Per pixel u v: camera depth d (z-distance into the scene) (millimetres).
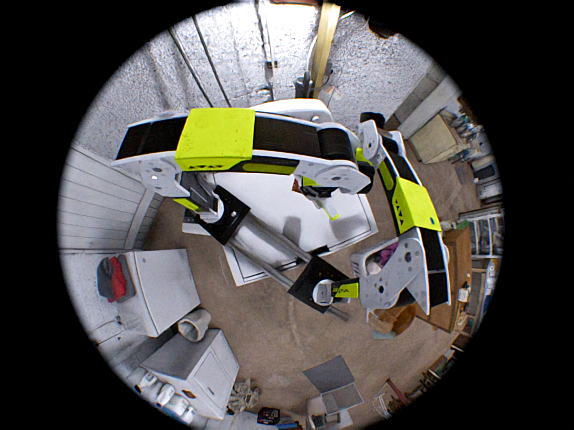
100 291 469
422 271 97
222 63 469
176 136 106
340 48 445
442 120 908
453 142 898
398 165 168
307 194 284
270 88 763
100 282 481
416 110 1207
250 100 829
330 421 786
